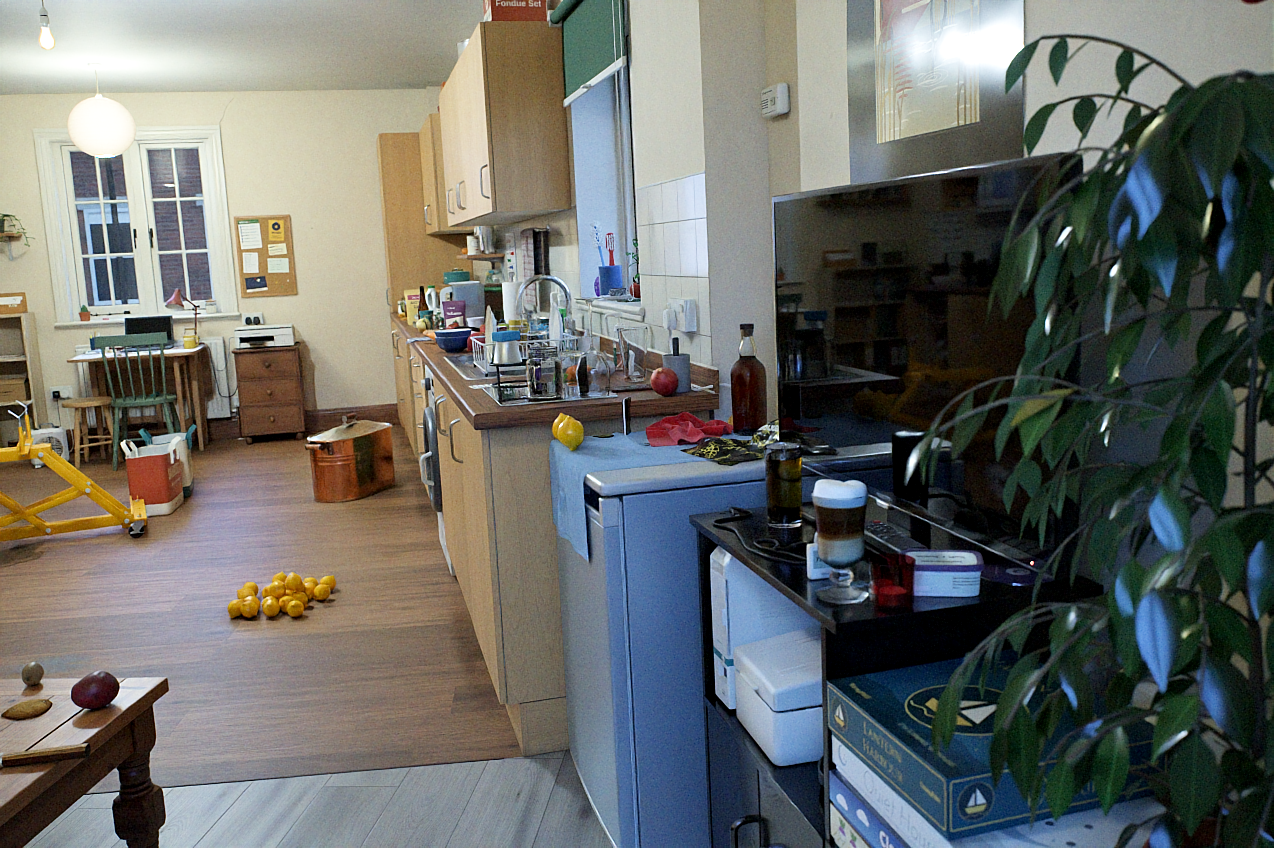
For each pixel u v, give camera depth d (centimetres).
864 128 223.0
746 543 180.5
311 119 810.8
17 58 635.1
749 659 186.1
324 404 840.5
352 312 836.8
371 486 603.1
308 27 592.1
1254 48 127.5
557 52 423.9
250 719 311.4
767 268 279.1
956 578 148.2
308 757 285.7
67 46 609.1
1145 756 125.6
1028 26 168.5
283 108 804.8
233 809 260.0
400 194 772.9
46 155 768.0
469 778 270.0
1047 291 95.3
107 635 389.5
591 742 237.9
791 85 257.7
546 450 270.5
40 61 647.5
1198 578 115.0
